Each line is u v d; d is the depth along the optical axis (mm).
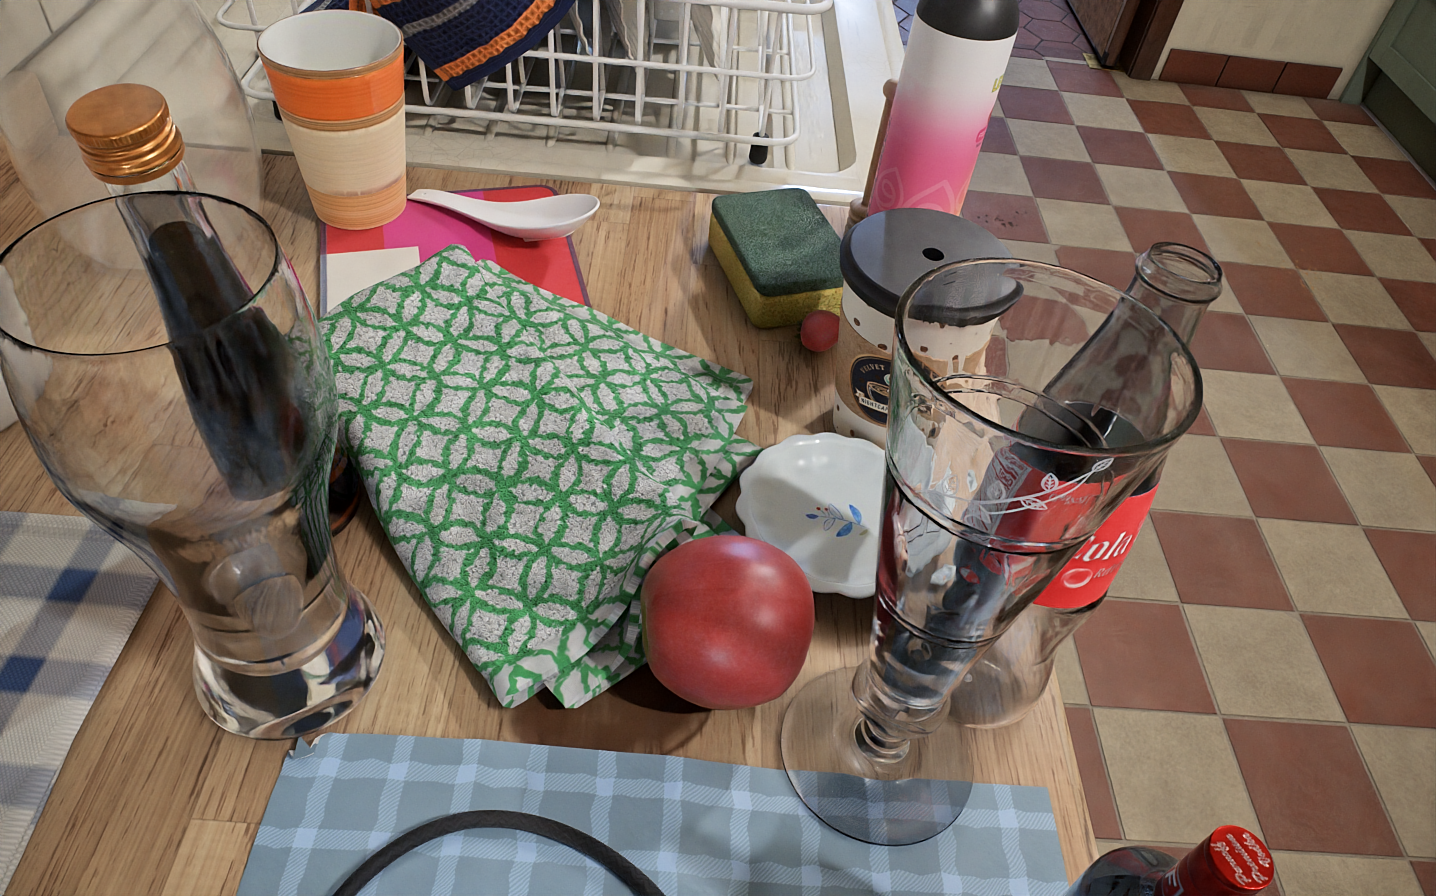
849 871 363
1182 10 2828
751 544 384
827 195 681
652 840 363
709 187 676
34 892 333
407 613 423
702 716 402
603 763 383
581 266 602
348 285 564
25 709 372
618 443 453
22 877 336
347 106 535
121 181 291
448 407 459
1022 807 386
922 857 368
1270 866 217
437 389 466
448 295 500
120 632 399
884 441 498
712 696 368
